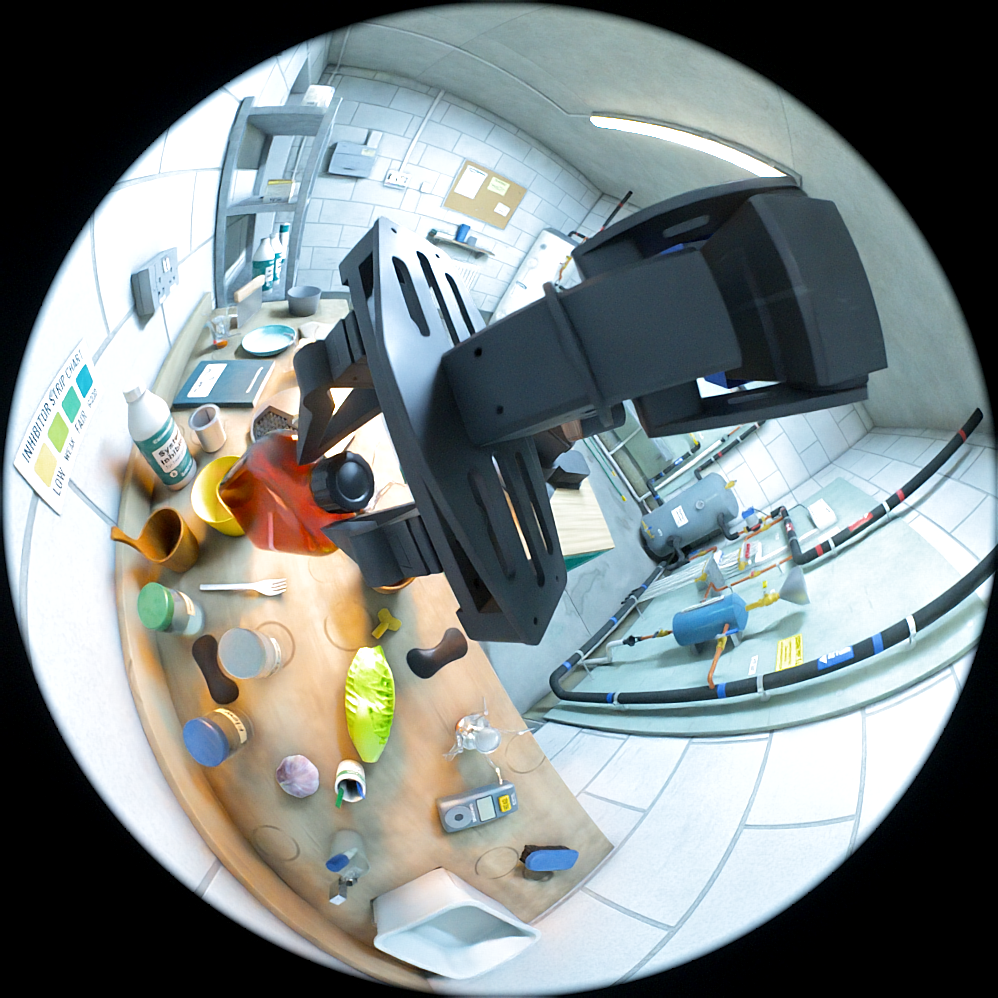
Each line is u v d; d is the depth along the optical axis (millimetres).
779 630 522
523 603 73
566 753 661
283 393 416
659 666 865
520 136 1003
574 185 1612
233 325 430
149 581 167
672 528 1978
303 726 212
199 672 167
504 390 62
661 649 984
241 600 250
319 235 1274
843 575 416
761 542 1179
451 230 1814
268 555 300
